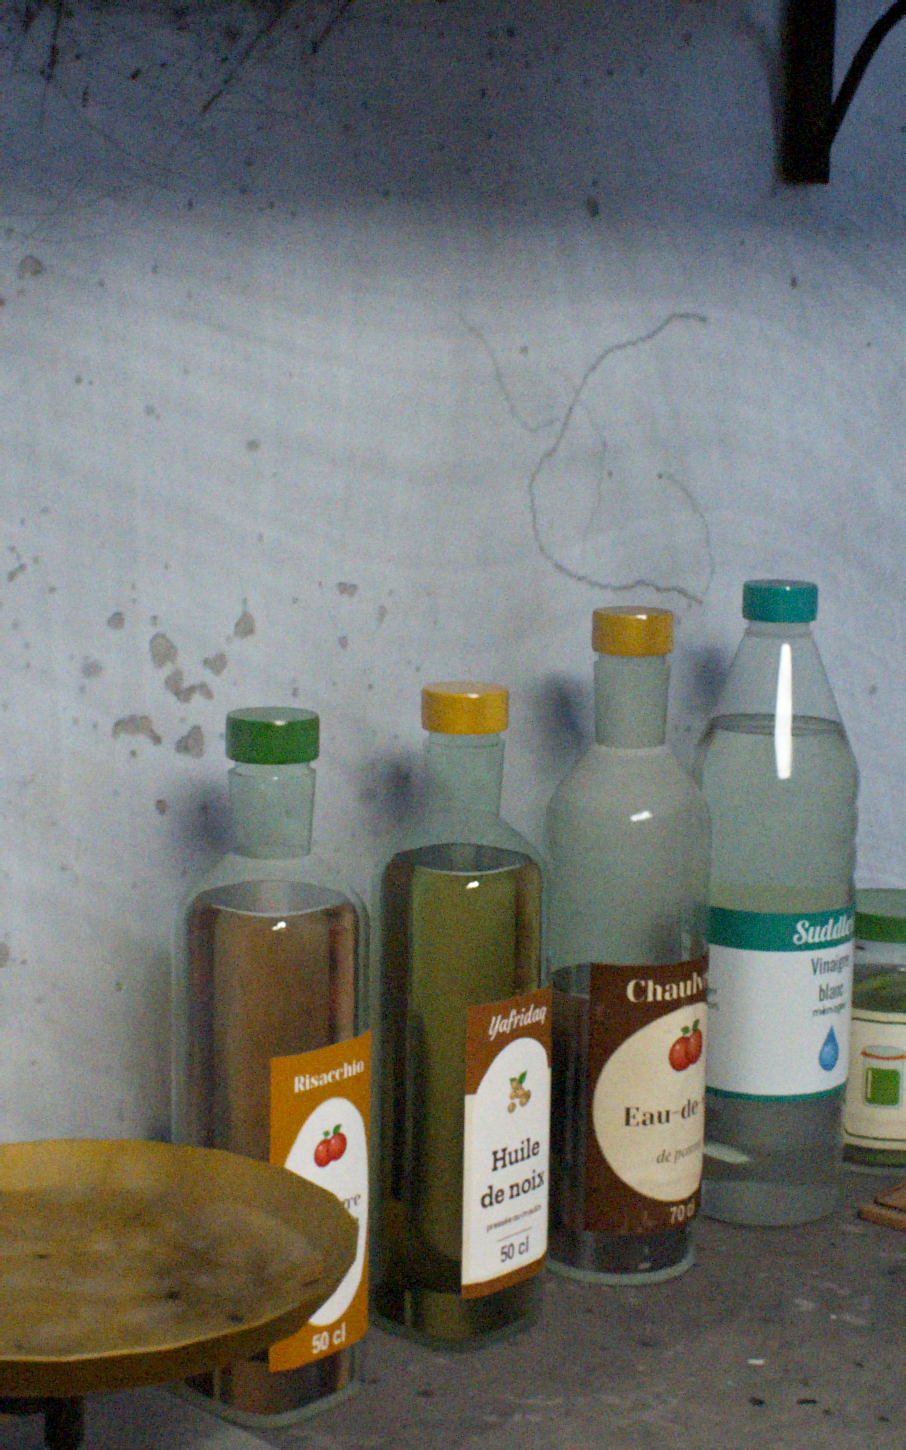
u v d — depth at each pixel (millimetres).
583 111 1096
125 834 960
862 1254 1109
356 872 1050
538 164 1079
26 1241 804
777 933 1110
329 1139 921
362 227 1010
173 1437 801
